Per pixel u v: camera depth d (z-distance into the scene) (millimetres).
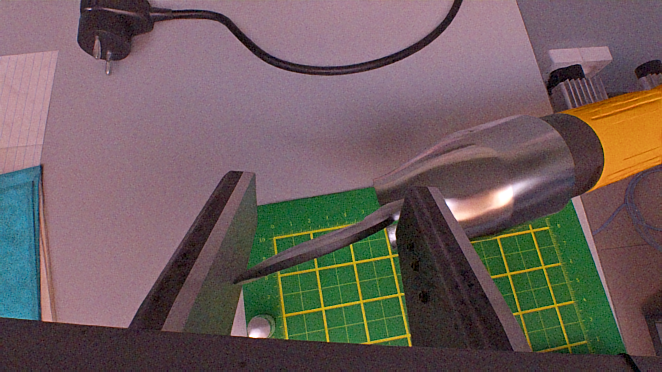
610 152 138
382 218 99
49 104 261
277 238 231
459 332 57
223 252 69
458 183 124
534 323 217
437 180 126
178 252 63
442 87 269
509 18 290
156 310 51
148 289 223
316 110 262
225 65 273
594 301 221
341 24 286
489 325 54
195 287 56
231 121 258
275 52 277
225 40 280
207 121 258
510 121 137
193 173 246
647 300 1038
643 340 1004
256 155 251
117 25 251
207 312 61
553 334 215
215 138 254
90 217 236
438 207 88
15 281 214
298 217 235
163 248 230
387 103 264
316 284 222
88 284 223
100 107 261
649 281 1055
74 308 218
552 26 752
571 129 137
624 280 1056
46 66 270
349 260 227
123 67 271
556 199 129
